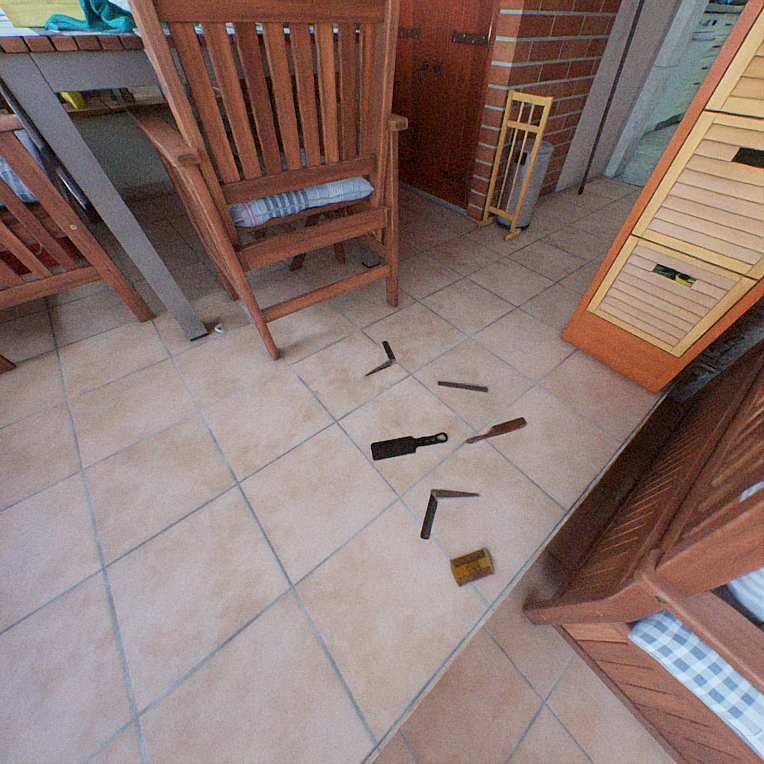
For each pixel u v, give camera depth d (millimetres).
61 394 1021
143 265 949
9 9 715
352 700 583
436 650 630
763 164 863
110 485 832
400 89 1874
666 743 650
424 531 772
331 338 1217
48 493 816
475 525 785
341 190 946
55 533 755
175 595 681
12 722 557
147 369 1097
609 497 1125
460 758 726
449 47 1543
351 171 909
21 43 596
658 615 509
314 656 621
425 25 1577
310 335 1226
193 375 1083
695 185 746
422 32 1606
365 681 599
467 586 701
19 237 929
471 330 1263
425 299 1392
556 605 714
